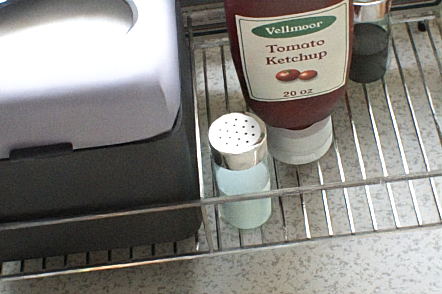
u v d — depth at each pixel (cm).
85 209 64.5
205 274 71.4
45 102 57.1
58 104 57.2
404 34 86.1
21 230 65.8
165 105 58.6
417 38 85.6
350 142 78.4
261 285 70.2
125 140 59.7
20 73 58.1
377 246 71.4
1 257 67.9
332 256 71.2
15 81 57.7
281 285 70.0
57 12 64.4
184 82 67.4
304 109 68.2
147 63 57.5
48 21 63.9
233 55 65.3
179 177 63.2
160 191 63.7
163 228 66.7
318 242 68.2
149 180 62.8
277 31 62.0
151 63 57.6
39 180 62.0
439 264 69.8
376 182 63.6
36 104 57.1
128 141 60.0
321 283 69.8
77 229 66.1
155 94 57.7
